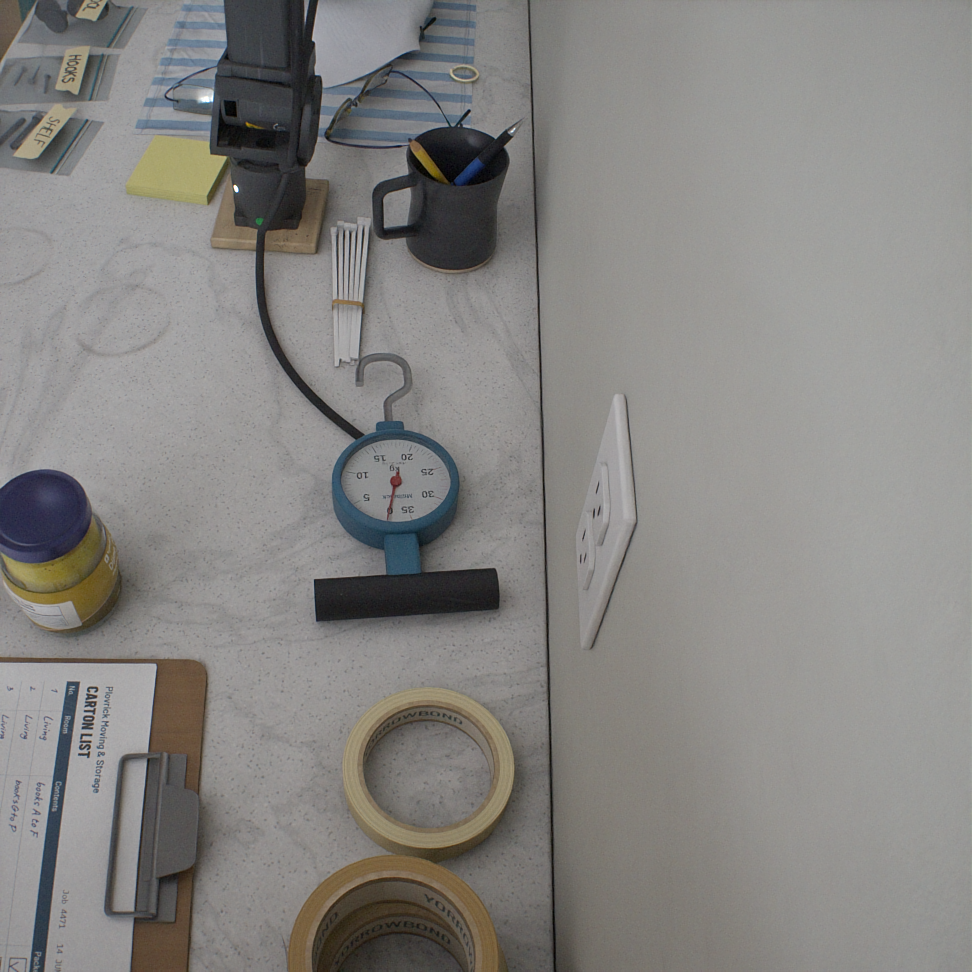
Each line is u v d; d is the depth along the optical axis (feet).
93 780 1.987
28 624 2.183
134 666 2.139
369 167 3.174
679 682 1.178
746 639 0.952
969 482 0.571
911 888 0.596
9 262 2.809
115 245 2.881
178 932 1.841
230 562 2.325
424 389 2.671
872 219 0.720
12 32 5.936
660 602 1.295
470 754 2.118
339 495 2.343
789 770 0.817
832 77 0.801
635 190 1.605
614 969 1.394
